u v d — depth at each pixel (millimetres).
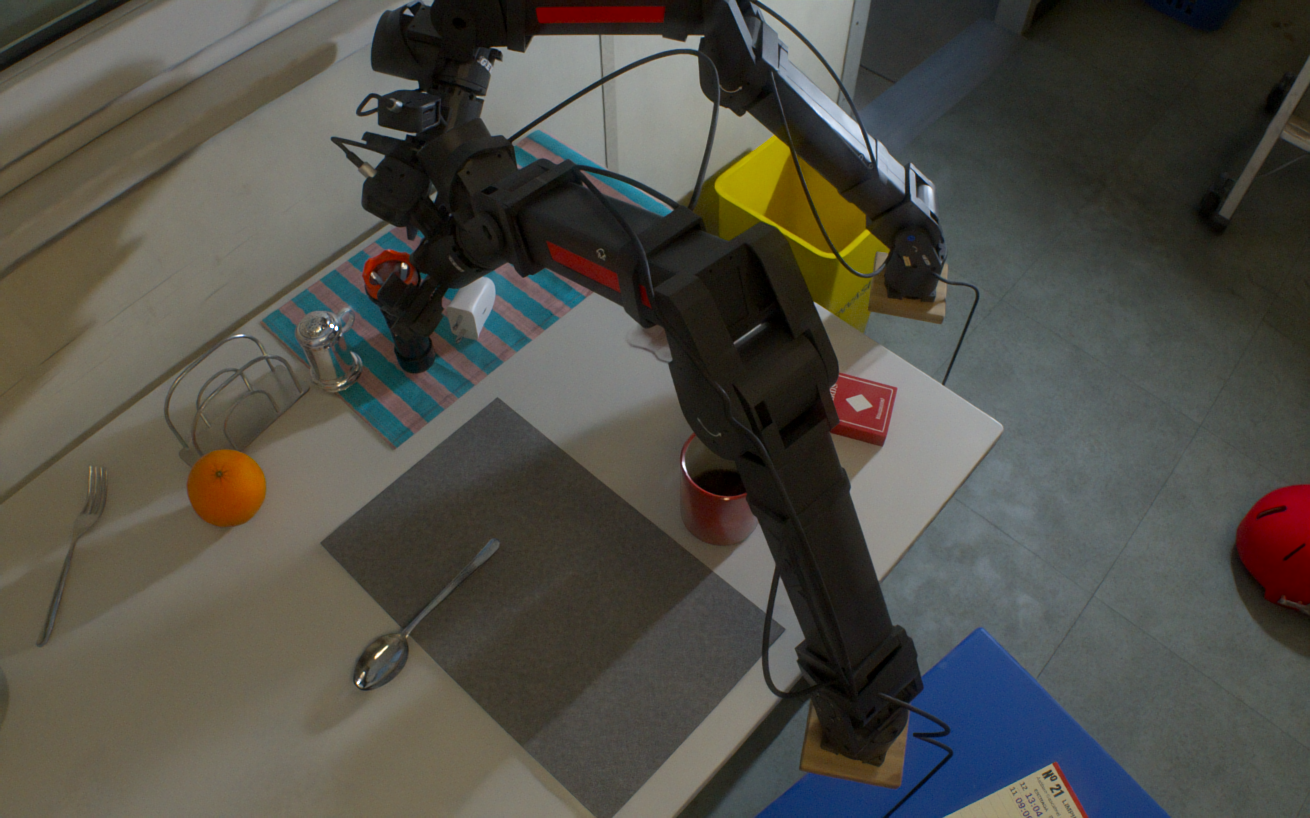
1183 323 2025
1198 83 2550
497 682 826
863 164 906
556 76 1282
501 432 978
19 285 845
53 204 783
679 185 1701
